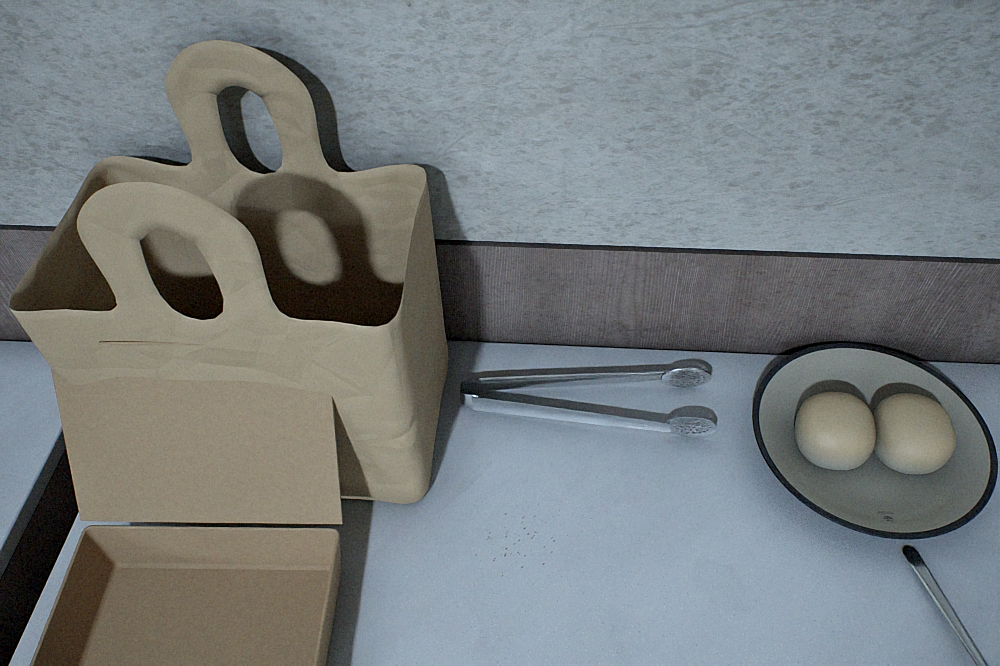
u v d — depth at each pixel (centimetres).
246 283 49.6
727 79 56.0
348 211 63.8
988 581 61.7
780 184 62.2
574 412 70.7
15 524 70.7
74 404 58.0
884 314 71.7
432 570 63.4
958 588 61.4
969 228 63.9
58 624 57.3
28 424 77.1
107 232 47.0
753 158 60.6
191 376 56.7
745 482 67.7
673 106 57.9
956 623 58.8
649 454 69.7
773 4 51.8
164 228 46.4
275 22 55.4
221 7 54.9
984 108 56.1
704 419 68.6
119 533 61.4
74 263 59.2
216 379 56.9
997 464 65.2
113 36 57.2
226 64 54.6
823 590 61.6
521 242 69.5
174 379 57.1
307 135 58.5
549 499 67.1
